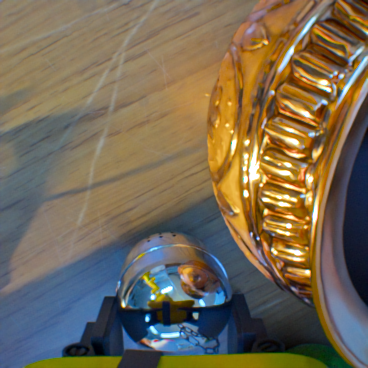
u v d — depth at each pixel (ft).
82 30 0.630
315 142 0.350
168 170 0.726
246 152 0.403
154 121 0.695
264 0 0.427
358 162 0.717
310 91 0.350
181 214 0.757
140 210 0.743
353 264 0.627
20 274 0.750
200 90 0.689
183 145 0.716
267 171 0.383
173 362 0.436
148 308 0.597
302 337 0.902
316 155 0.351
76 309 0.791
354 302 0.357
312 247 0.300
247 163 0.405
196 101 0.694
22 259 0.741
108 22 0.632
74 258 0.755
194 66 0.674
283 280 0.448
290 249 0.401
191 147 0.719
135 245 0.697
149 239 0.684
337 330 0.341
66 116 0.670
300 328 0.892
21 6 0.603
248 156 0.401
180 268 0.605
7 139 0.667
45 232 0.730
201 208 0.759
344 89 0.334
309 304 0.465
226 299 0.628
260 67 0.389
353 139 0.294
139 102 0.681
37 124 0.667
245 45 0.411
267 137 0.381
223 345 0.874
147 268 0.613
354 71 0.331
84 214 0.730
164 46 0.657
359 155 0.720
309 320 0.888
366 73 0.264
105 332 0.582
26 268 0.748
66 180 0.705
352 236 0.658
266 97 0.378
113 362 0.438
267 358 0.438
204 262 0.625
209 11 0.648
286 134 0.361
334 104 0.338
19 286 0.758
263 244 0.429
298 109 0.354
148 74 0.668
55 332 0.802
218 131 0.442
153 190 0.734
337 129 0.275
